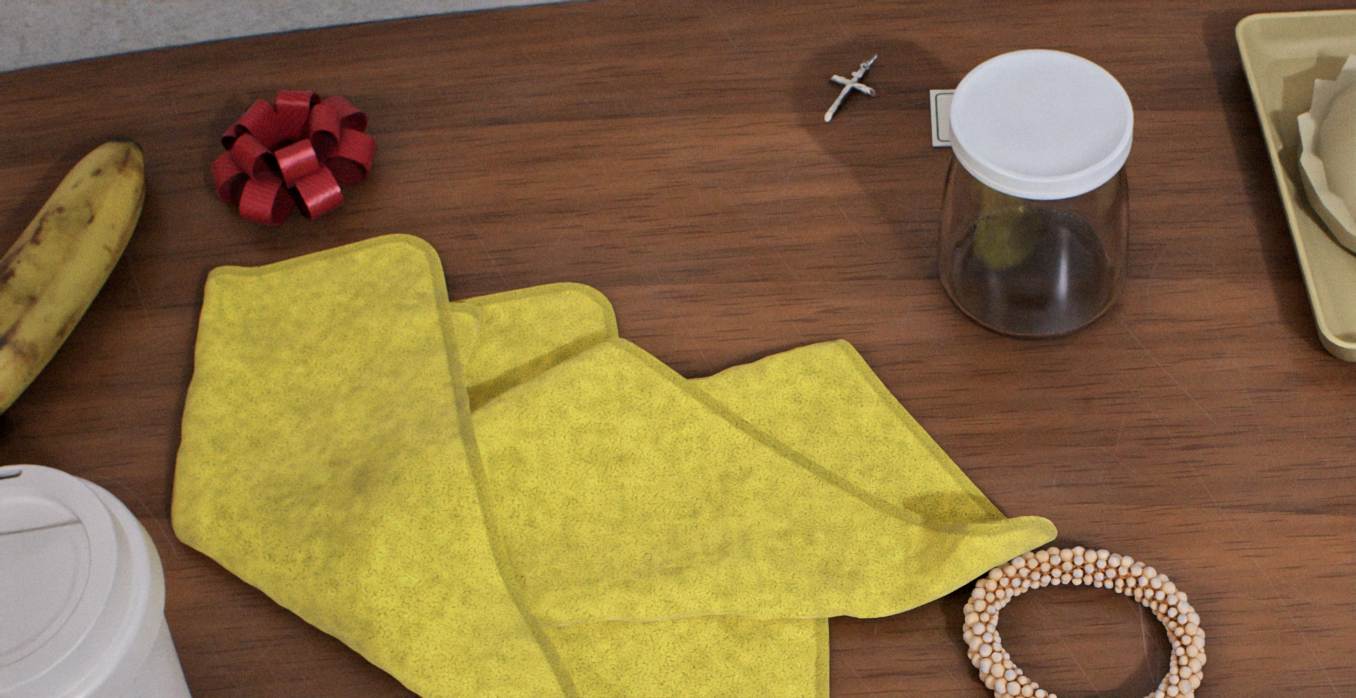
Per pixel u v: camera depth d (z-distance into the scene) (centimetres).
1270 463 74.3
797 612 70.3
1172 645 69.7
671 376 74.4
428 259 78.3
